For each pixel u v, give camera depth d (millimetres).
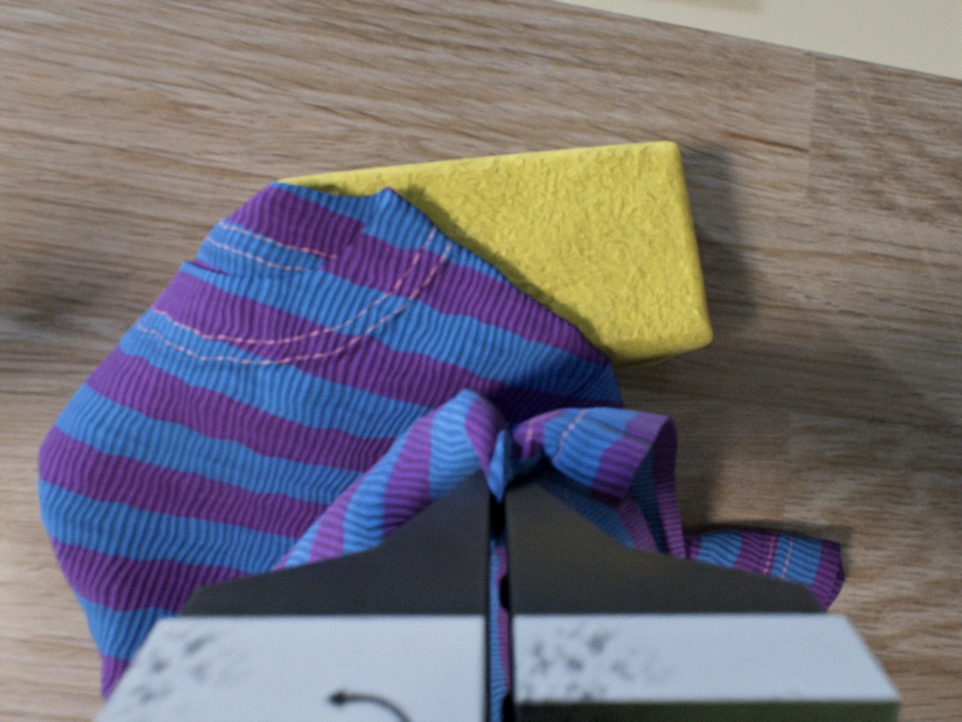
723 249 229
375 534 149
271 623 73
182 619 73
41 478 175
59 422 179
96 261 205
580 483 127
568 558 89
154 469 178
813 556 208
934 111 245
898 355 233
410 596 80
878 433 229
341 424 173
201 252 178
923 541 227
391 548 94
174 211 209
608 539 96
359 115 219
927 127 244
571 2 234
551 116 227
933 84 246
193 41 215
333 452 178
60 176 206
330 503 187
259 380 170
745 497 221
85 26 212
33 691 191
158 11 215
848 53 245
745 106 236
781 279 231
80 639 194
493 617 173
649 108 232
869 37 247
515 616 76
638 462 125
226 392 171
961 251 240
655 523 195
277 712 62
